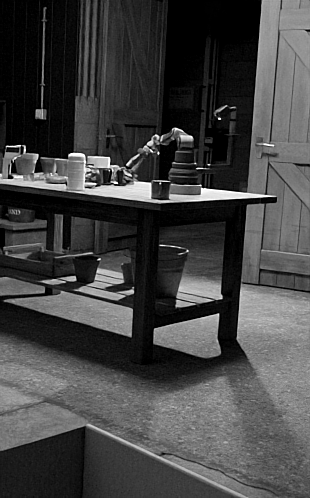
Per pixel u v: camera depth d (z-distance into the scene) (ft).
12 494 5.861
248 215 16.933
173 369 10.776
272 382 10.405
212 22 30.802
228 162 12.444
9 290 15.411
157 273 11.616
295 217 16.483
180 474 5.490
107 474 6.082
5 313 13.524
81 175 11.323
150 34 21.007
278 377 10.633
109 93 19.604
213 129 29.072
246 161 30.419
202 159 29.752
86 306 14.335
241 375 10.646
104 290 12.244
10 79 21.650
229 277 12.222
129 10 19.869
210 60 31.058
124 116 20.354
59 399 9.371
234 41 30.207
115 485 6.023
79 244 20.804
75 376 10.279
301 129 16.159
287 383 10.392
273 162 16.495
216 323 13.501
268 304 15.216
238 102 30.379
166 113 32.852
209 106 31.327
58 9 20.084
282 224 16.647
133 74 20.558
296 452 8.129
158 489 5.671
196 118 31.826
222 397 9.722
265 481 7.403
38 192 11.613
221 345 12.111
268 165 16.602
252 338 12.613
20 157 14.118
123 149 20.539
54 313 13.687
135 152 21.188
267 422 8.943
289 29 15.934
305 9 15.718
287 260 16.636
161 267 11.584
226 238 12.182
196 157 32.035
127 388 9.897
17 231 19.955
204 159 31.773
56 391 9.663
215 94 29.688
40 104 20.926
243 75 30.095
